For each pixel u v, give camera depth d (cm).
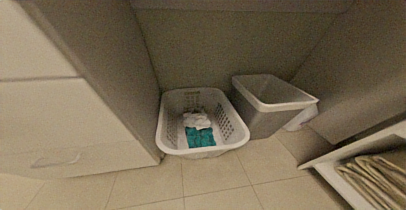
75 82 19.0
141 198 52.7
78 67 18.4
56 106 22.0
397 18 48.2
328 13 64.2
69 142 31.2
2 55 14.9
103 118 26.2
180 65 74.4
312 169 63.6
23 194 53.5
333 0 57.5
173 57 70.0
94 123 27.0
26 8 12.8
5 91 18.5
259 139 79.3
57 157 36.3
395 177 37.1
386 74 52.7
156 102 68.6
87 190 55.0
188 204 51.1
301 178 60.0
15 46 14.4
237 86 65.9
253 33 66.3
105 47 26.1
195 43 65.9
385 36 51.5
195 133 71.3
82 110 23.6
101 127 28.5
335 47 68.0
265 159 68.0
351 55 62.3
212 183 57.8
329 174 51.6
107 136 31.7
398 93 50.4
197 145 66.9
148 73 60.1
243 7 54.4
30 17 13.1
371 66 56.4
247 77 73.8
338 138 72.8
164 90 87.5
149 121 49.9
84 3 21.6
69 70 17.5
